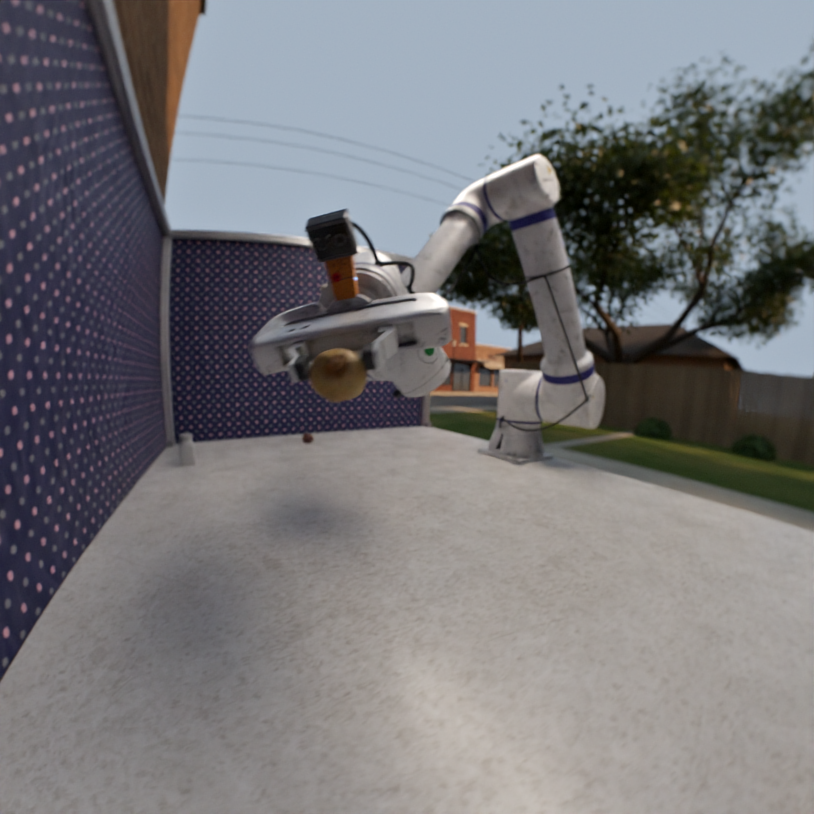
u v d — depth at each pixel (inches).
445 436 55.99
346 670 9.73
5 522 8.61
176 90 35.84
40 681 6.73
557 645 10.08
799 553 11.40
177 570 14.95
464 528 20.78
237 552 17.34
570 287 25.83
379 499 26.27
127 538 17.59
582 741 6.16
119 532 18.23
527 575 14.97
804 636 6.28
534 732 6.81
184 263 42.80
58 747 4.96
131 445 27.80
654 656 8.40
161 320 42.44
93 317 18.31
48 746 4.86
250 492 27.31
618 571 14.20
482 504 24.88
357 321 10.79
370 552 17.95
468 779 5.77
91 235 16.01
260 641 10.85
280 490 28.05
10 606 7.84
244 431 52.91
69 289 14.23
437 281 24.37
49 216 10.55
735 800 3.02
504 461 38.55
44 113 7.42
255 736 6.98
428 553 17.75
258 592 13.89
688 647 8.26
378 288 13.24
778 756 3.33
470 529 20.60
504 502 25.15
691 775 4.10
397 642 11.08
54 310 12.80
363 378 9.89
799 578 9.43
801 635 6.40
